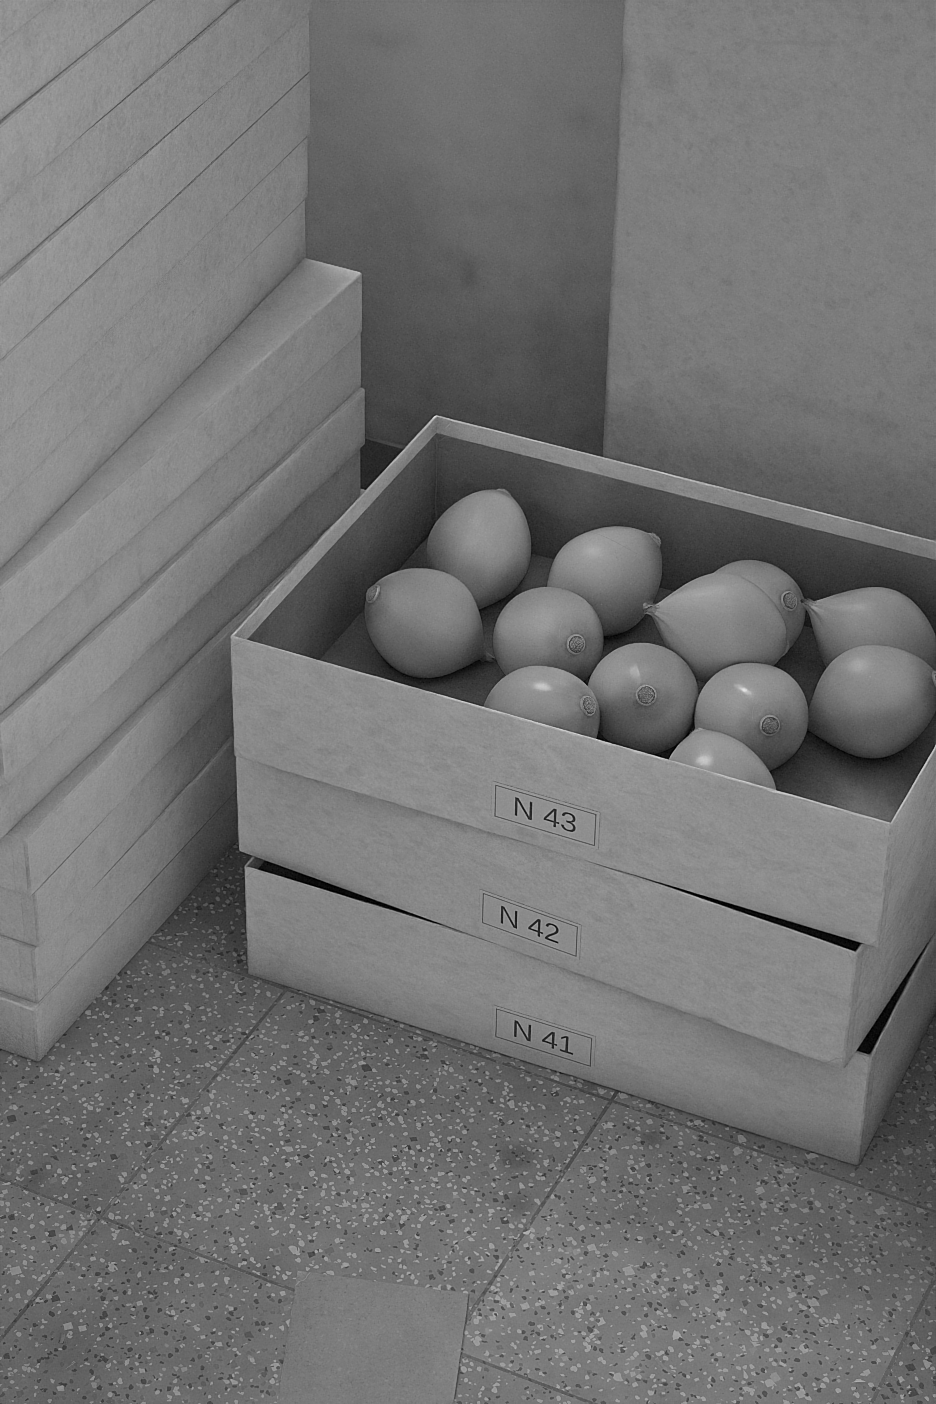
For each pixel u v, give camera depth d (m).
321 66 2.517
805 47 2.161
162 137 2.036
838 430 2.312
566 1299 2.010
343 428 2.340
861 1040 2.060
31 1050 2.175
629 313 2.339
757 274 2.273
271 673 2.083
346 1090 2.163
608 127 2.429
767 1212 2.075
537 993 2.147
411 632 2.165
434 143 2.508
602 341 2.536
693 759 2.023
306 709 2.087
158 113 2.022
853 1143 2.100
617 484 2.275
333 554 2.201
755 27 2.170
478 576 2.242
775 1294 2.017
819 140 2.194
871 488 2.326
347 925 2.188
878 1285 2.024
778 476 2.357
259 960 2.244
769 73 2.184
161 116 2.027
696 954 2.051
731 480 2.378
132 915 2.250
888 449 2.301
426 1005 2.198
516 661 2.159
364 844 2.148
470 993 2.174
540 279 2.531
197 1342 1.976
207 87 2.079
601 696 2.109
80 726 2.120
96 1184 2.086
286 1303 2.004
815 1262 2.040
